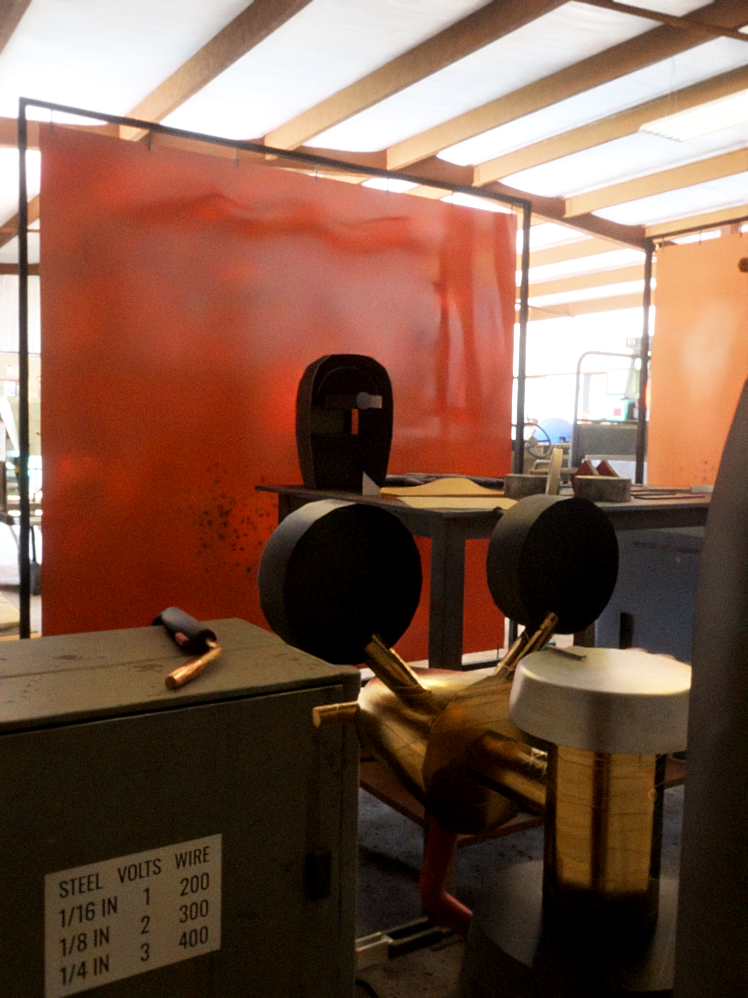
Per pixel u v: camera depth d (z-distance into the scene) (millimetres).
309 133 8725
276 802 1111
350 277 2794
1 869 942
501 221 3098
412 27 6677
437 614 1765
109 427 2434
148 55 6931
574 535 347
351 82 7938
